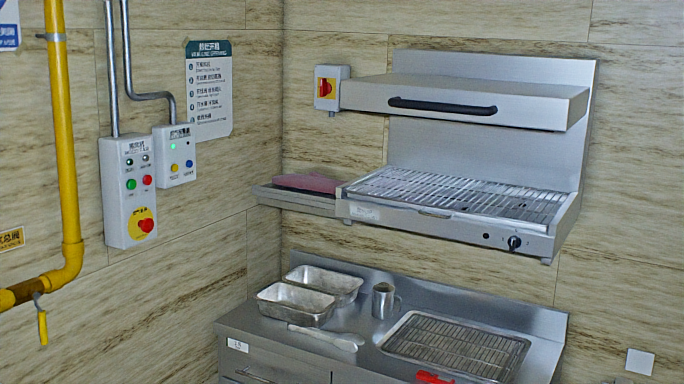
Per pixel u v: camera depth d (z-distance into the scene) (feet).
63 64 4.359
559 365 6.154
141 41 5.294
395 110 5.116
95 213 5.133
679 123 5.452
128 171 5.075
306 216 7.540
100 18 4.889
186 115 5.924
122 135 5.165
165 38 5.535
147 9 5.300
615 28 5.532
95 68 4.918
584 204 5.975
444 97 4.895
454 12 6.176
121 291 5.521
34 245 4.668
